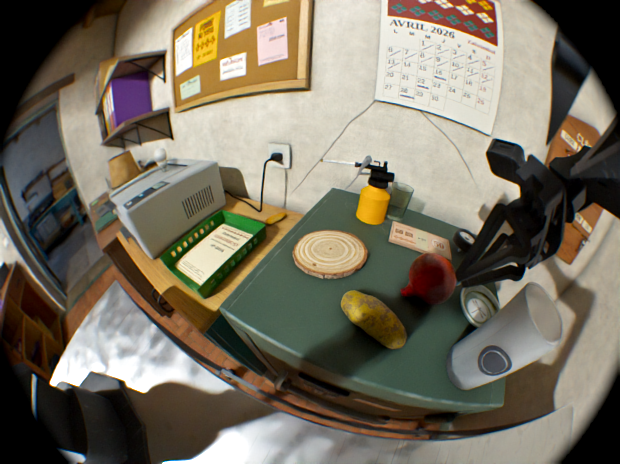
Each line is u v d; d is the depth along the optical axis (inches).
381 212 15.11
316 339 8.52
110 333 7.05
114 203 16.42
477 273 4.89
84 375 3.73
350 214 16.84
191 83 18.89
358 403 13.52
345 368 7.42
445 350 7.65
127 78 15.18
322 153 20.39
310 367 8.47
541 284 13.81
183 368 7.13
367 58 11.54
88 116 22.48
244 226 23.12
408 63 10.18
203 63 16.06
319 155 20.70
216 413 5.75
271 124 20.37
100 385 3.91
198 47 14.05
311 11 8.87
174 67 17.25
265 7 8.90
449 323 8.86
